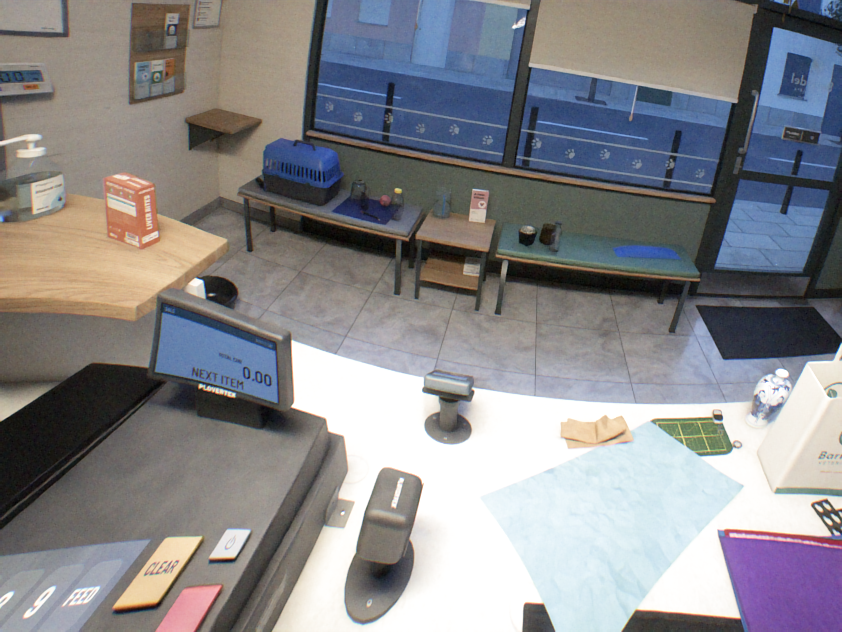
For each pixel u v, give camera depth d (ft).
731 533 1.968
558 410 2.989
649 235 10.615
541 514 2.012
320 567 1.581
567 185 10.338
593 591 1.657
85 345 2.587
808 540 1.972
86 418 1.523
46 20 5.003
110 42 5.876
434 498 1.986
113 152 6.211
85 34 5.473
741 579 1.765
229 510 1.330
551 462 2.449
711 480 2.360
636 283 10.763
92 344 2.589
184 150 8.277
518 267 10.568
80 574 1.205
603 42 9.604
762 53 10.047
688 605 1.666
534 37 9.531
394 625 1.472
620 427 2.721
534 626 1.525
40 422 1.506
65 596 1.176
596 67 9.678
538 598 1.606
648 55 9.683
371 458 2.146
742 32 9.711
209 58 8.893
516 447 2.541
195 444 1.491
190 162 8.542
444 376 2.371
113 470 1.395
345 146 9.996
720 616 1.651
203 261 2.725
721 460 2.551
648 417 3.009
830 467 2.213
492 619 1.524
